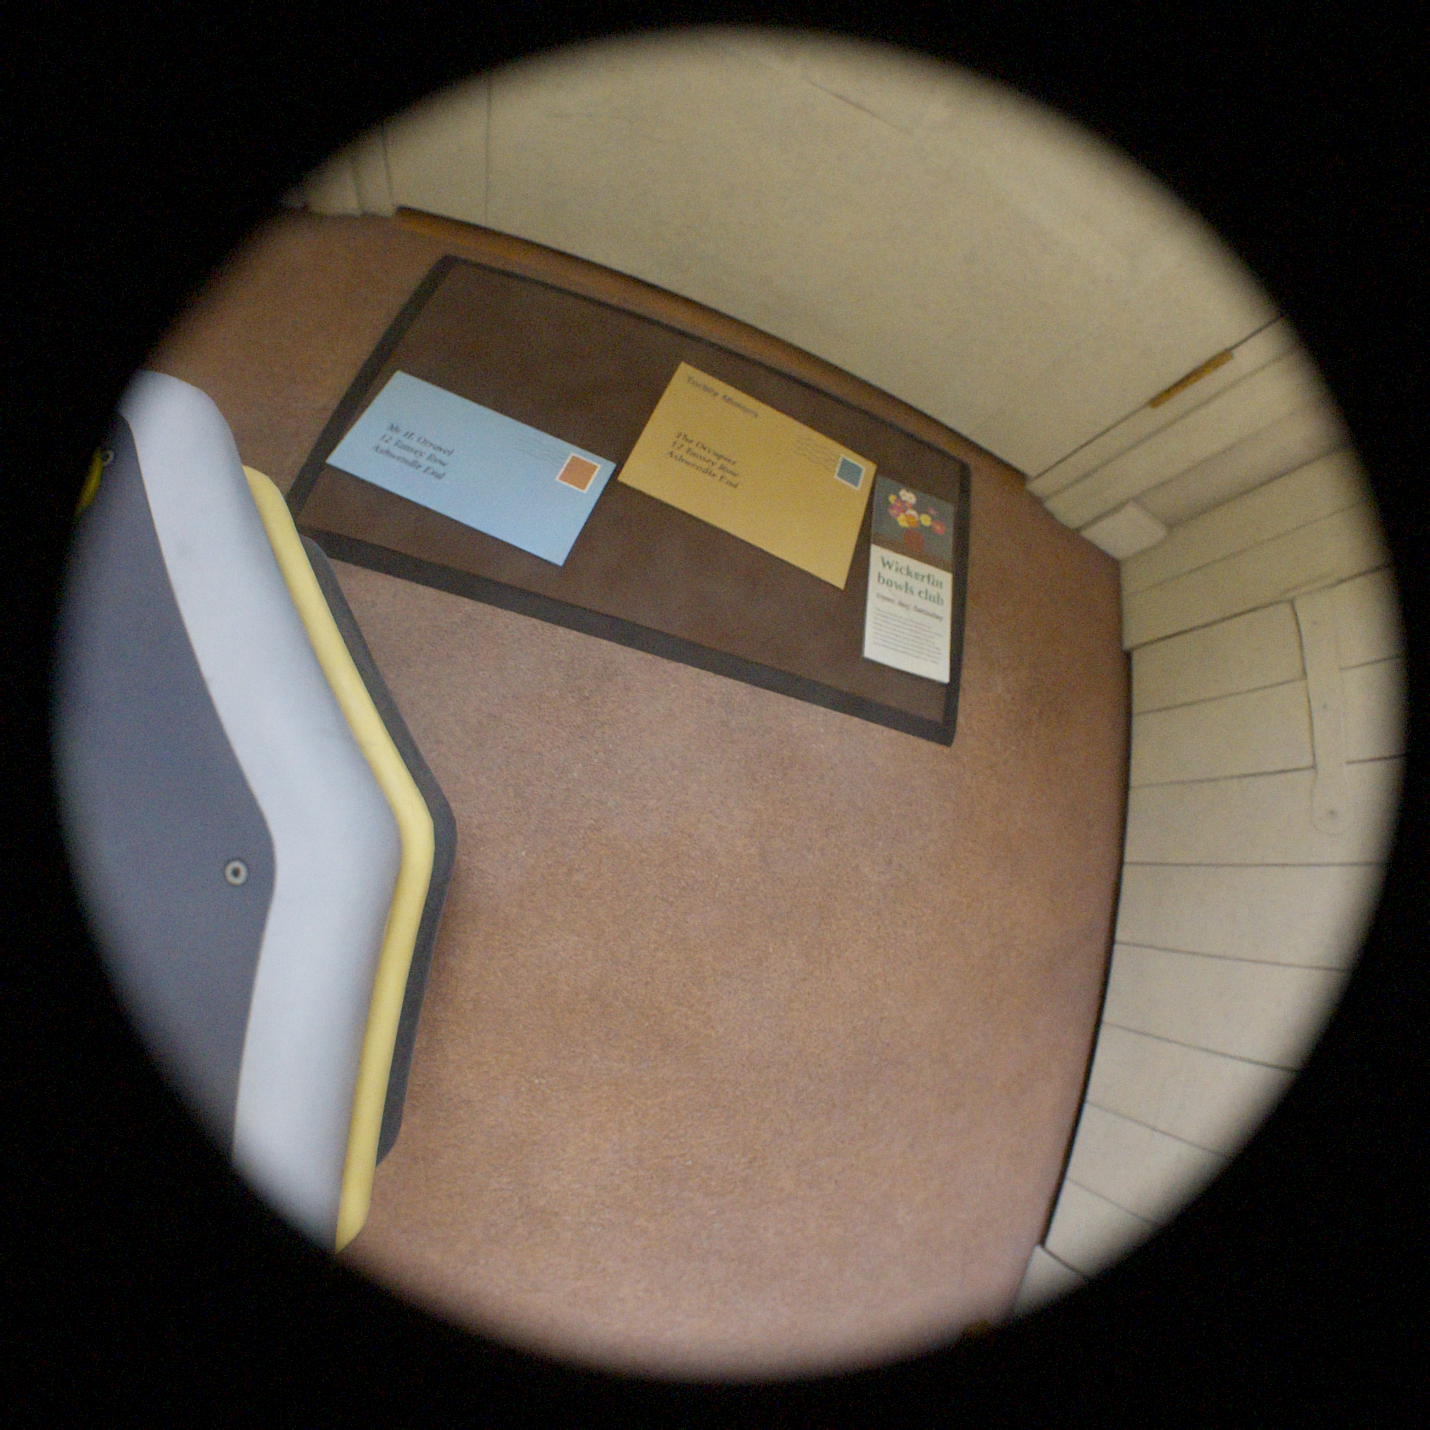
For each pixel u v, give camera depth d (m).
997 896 0.530
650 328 0.515
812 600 0.511
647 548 0.468
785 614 0.499
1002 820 0.549
